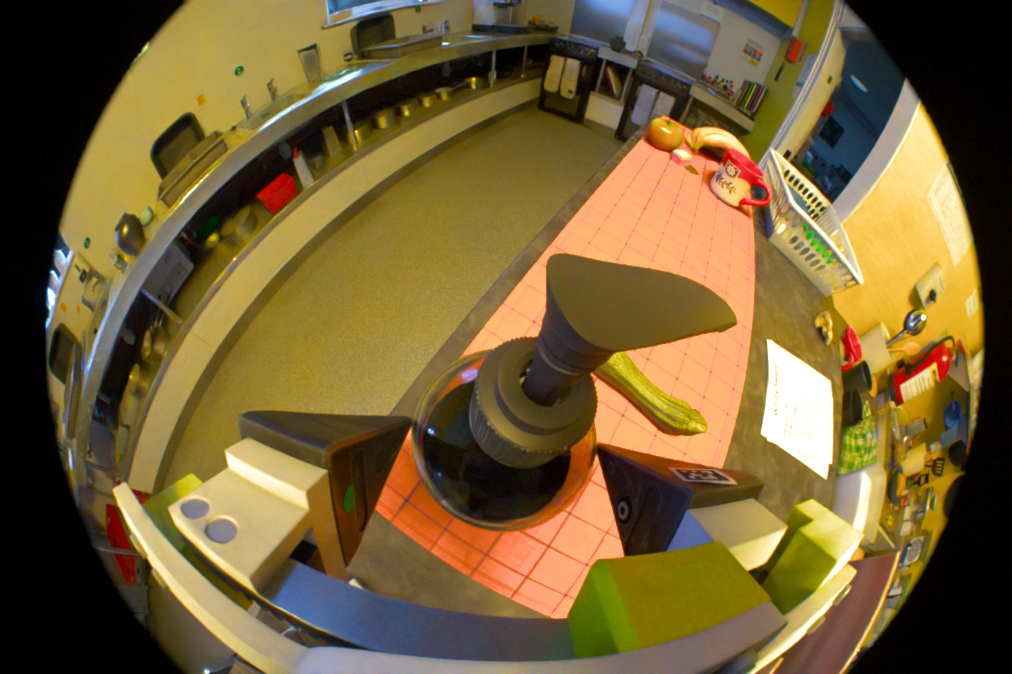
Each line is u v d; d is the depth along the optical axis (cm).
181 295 87.5
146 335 63.6
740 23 89.0
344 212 157.6
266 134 74.0
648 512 6.1
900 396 31.8
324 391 119.5
